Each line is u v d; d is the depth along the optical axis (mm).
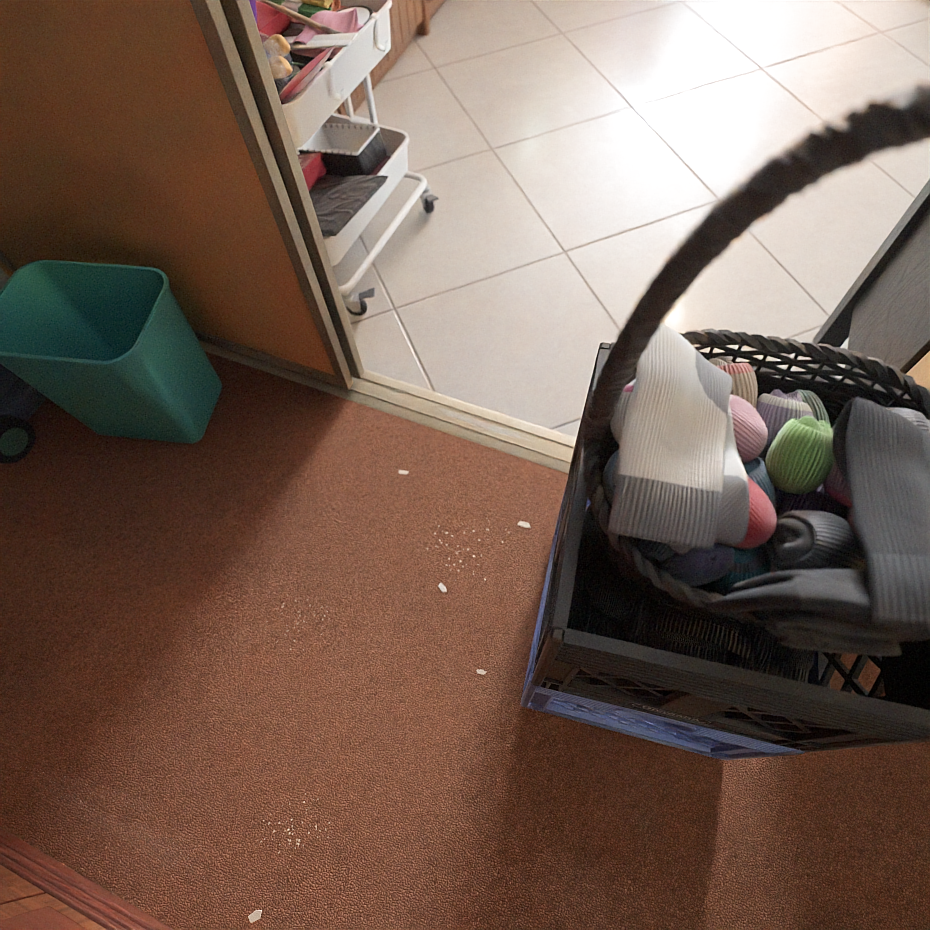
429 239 1519
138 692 1020
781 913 846
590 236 1504
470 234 1523
